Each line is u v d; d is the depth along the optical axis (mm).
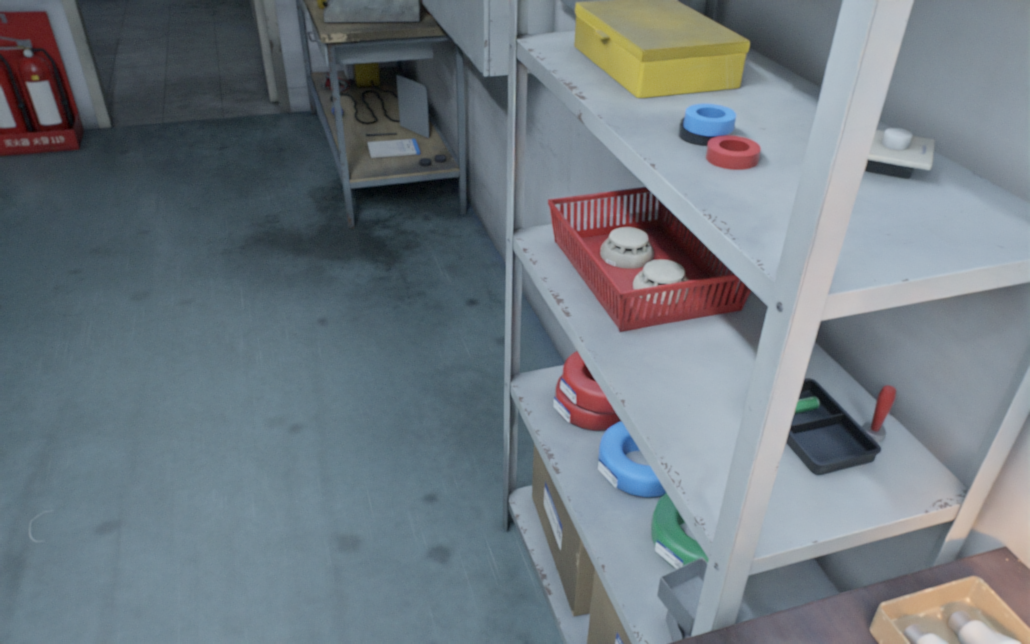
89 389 2559
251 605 1940
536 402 1796
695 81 1200
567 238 1521
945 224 891
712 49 1180
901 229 879
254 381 2611
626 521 1526
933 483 1102
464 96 3433
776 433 858
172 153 4006
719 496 1071
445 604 1954
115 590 1965
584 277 1483
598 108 1153
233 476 2275
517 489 2097
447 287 3094
